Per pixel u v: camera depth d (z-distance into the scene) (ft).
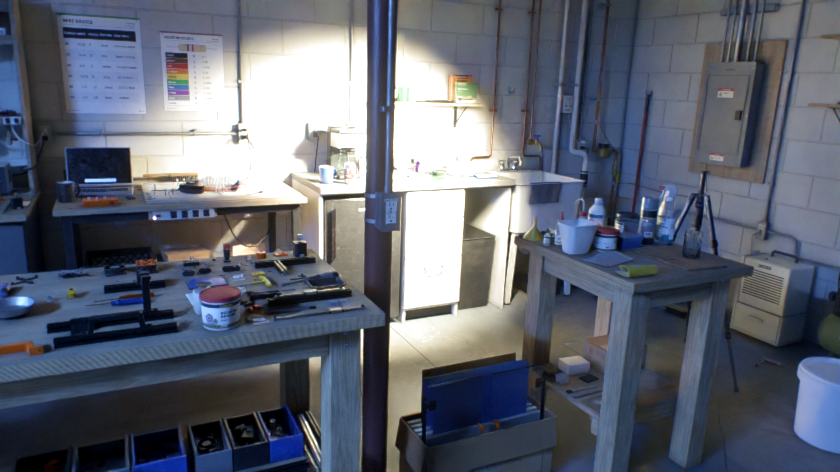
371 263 6.501
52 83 10.935
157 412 9.216
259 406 9.484
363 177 12.387
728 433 9.188
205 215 10.388
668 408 8.277
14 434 8.536
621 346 7.272
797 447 8.885
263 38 12.303
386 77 6.045
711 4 14.210
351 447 5.865
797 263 12.377
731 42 13.640
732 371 10.452
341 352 5.582
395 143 14.070
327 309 5.464
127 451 6.079
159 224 12.270
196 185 10.657
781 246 13.145
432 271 12.904
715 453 8.666
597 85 16.198
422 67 13.929
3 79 10.612
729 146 13.629
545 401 9.177
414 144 14.284
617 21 16.000
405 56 13.695
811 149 12.424
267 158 12.886
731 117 13.532
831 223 12.183
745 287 12.824
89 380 4.723
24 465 6.146
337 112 13.312
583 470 8.175
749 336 12.897
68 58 10.944
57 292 5.729
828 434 8.759
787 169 12.898
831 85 11.988
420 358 11.329
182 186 10.591
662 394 8.359
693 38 14.710
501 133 15.247
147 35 11.404
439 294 13.113
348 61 13.161
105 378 4.771
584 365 8.879
